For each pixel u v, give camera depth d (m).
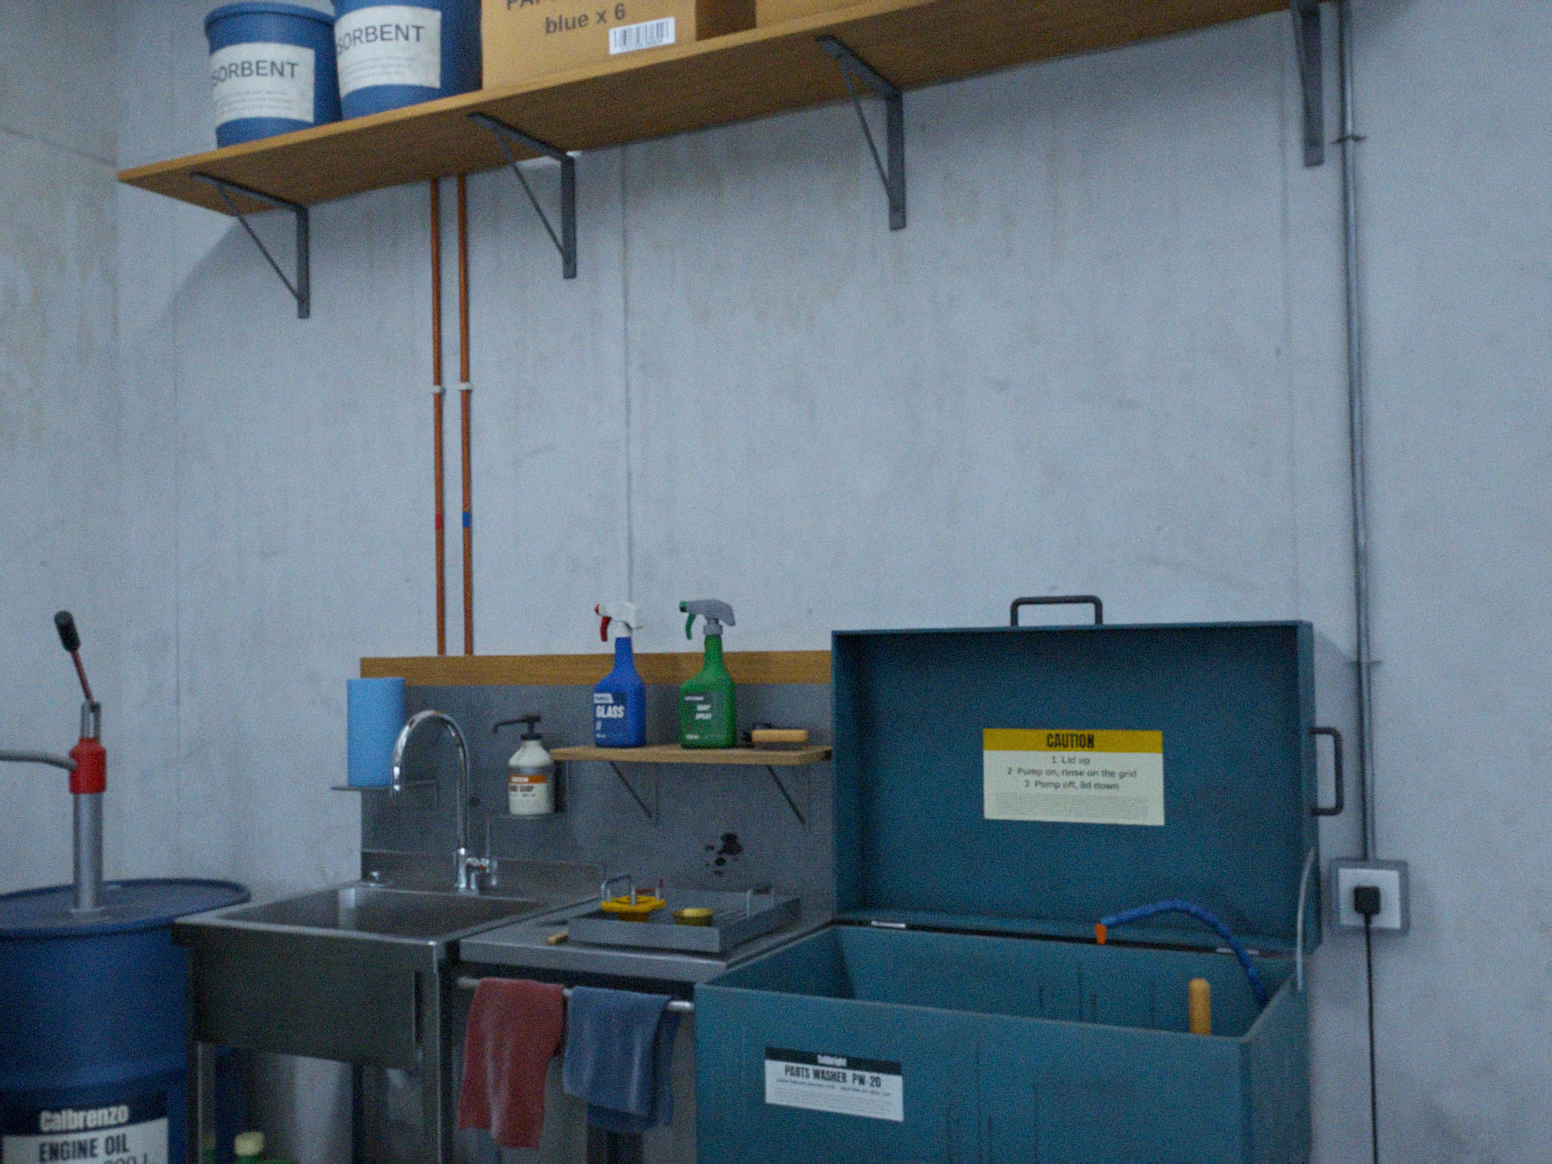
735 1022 2.095
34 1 3.412
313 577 3.292
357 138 2.868
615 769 2.758
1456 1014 2.256
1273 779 2.359
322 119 3.037
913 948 2.479
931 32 2.417
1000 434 2.592
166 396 3.506
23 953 2.818
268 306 3.367
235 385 3.408
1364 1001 2.313
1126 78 2.505
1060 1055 1.888
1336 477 2.345
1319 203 2.364
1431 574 2.282
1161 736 2.440
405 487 3.181
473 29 2.920
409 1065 2.491
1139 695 2.460
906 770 2.637
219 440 3.427
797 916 2.564
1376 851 2.309
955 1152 1.947
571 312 2.999
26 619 3.341
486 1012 2.404
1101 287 2.517
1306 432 2.366
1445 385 2.278
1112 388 2.506
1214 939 2.306
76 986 2.826
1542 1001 2.205
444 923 2.955
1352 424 2.319
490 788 3.040
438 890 3.000
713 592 2.841
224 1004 2.680
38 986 2.816
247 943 2.650
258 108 2.982
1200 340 2.442
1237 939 2.189
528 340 3.045
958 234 2.633
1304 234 2.373
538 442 3.029
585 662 2.944
